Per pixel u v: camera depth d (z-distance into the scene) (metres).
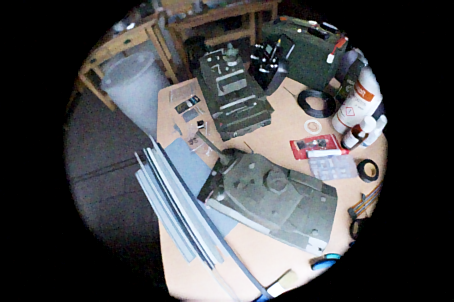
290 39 0.431
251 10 1.376
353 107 0.342
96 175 1.419
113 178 1.364
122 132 1.679
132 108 1.022
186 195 0.401
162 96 0.672
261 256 0.309
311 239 0.277
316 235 0.278
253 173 0.307
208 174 0.432
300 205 0.266
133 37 1.304
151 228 1.068
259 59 0.539
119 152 1.525
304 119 0.479
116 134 1.683
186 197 0.398
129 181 1.317
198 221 0.369
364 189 0.334
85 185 1.378
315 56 0.444
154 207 0.405
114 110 1.953
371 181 0.322
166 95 0.670
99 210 1.205
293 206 0.261
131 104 0.991
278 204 0.268
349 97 0.349
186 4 1.562
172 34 1.388
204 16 1.294
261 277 0.286
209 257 0.318
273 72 0.459
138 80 0.907
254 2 1.282
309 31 0.414
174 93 0.666
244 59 2.023
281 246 0.313
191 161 0.464
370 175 0.348
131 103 0.984
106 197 1.266
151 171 0.469
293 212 0.262
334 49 0.371
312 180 0.336
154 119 1.170
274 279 0.278
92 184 1.369
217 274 0.303
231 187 0.298
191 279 0.303
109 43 1.216
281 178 0.283
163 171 0.461
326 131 0.442
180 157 0.478
